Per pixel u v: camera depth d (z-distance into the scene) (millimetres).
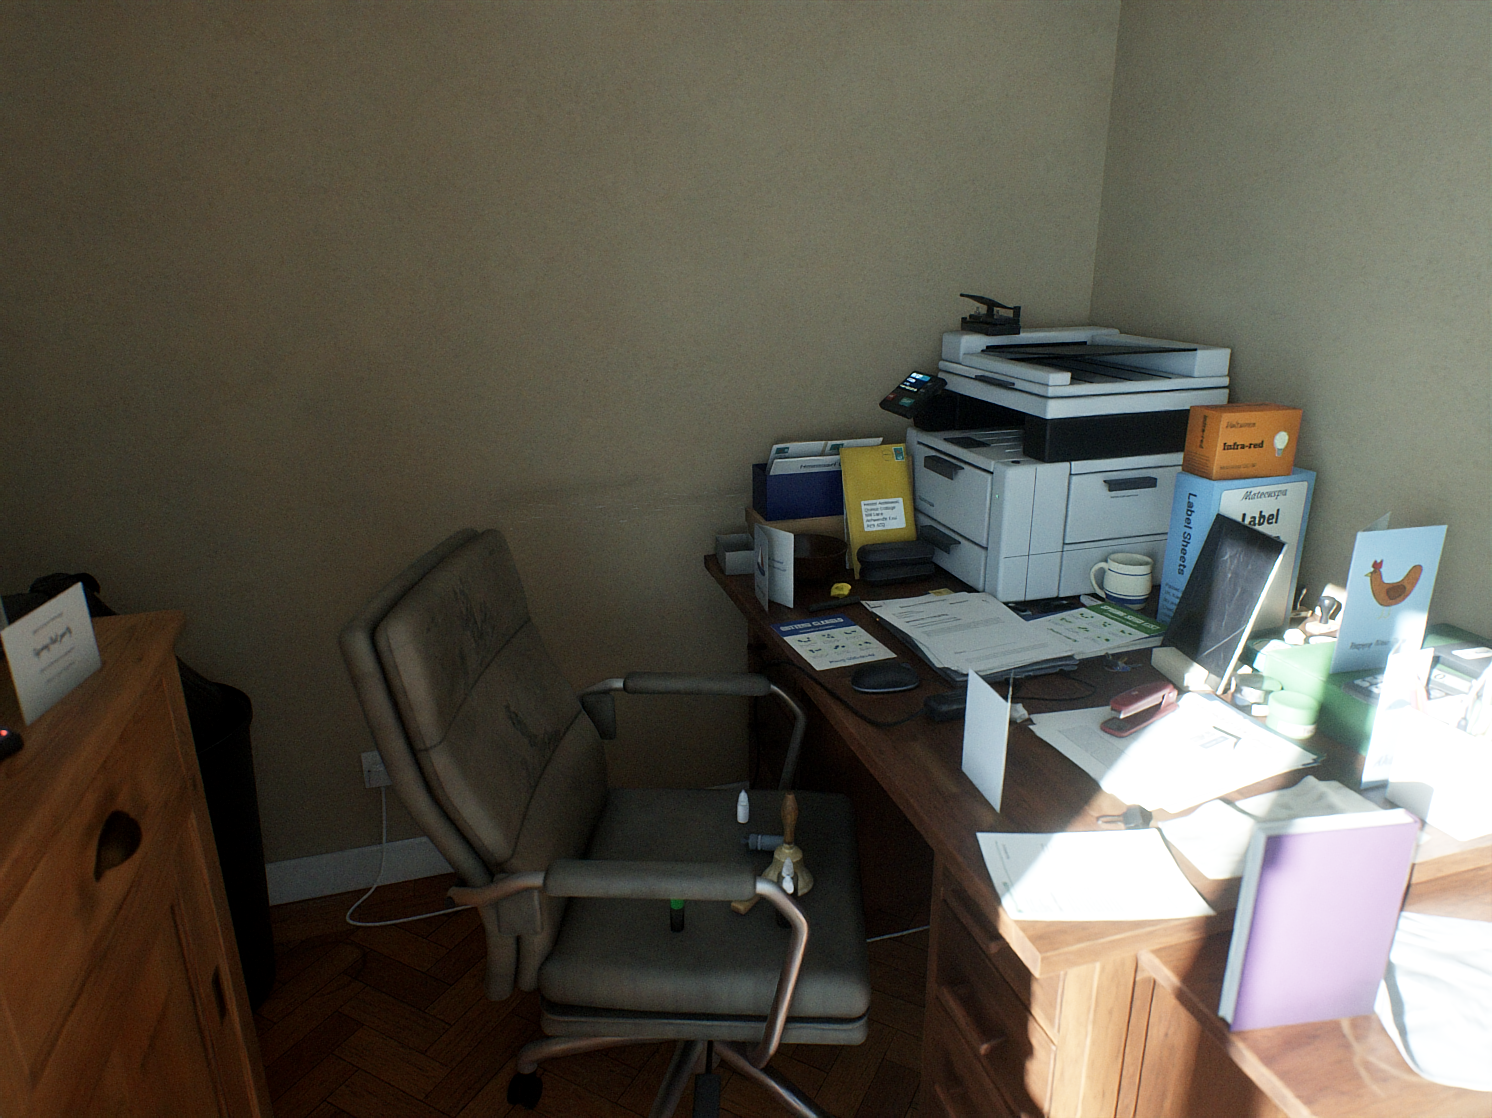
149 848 1138
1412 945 1006
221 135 1730
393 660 1200
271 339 1851
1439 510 1565
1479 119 1446
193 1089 1251
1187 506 1607
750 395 2171
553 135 1891
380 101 1787
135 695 1087
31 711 993
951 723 1394
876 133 2079
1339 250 1692
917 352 2261
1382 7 1573
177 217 1747
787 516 2042
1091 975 1023
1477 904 1069
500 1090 1703
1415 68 1531
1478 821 1112
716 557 2122
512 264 1939
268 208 1785
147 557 1900
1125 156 2189
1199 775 1238
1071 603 1823
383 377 1930
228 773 1722
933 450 1999
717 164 2000
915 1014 1863
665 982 1316
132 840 1025
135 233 1735
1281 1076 852
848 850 1608
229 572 1954
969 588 1929
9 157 1649
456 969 1986
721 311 2094
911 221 2161
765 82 1980
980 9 2066
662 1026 1338
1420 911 1058
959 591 1913
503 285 1946
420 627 1241
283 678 2049
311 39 1727
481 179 1876
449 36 1789
